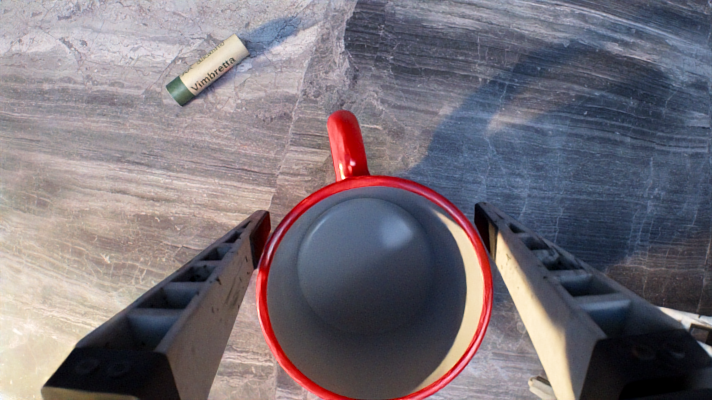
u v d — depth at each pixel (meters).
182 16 0.249
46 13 0.251
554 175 0.241
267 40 0.247
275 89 0.246
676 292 0.236
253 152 0.244
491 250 0.146
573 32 0.244
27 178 0.246
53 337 0.242
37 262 0.244
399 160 0.243
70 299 0.243
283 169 0.244
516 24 0.245
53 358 0.241
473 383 0.237
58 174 0.246
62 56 0.249
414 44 0.245
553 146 0.241
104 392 0.070
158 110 0.246
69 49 0.249
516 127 0.242
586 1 0.245
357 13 0.247
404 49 0.245
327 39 0.246
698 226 0.237
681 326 0.075
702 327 0.121
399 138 0.243
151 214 0.244
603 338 0.076
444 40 0.245
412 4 0.246
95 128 0.247
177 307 0.110
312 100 0.245
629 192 0.239
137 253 0.243
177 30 0.248
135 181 0.245
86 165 0.246
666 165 0.240
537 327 0.106
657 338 0.073
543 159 0.241
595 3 0.245
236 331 0.240
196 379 0.094
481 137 0.242
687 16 0.243
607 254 0.238
